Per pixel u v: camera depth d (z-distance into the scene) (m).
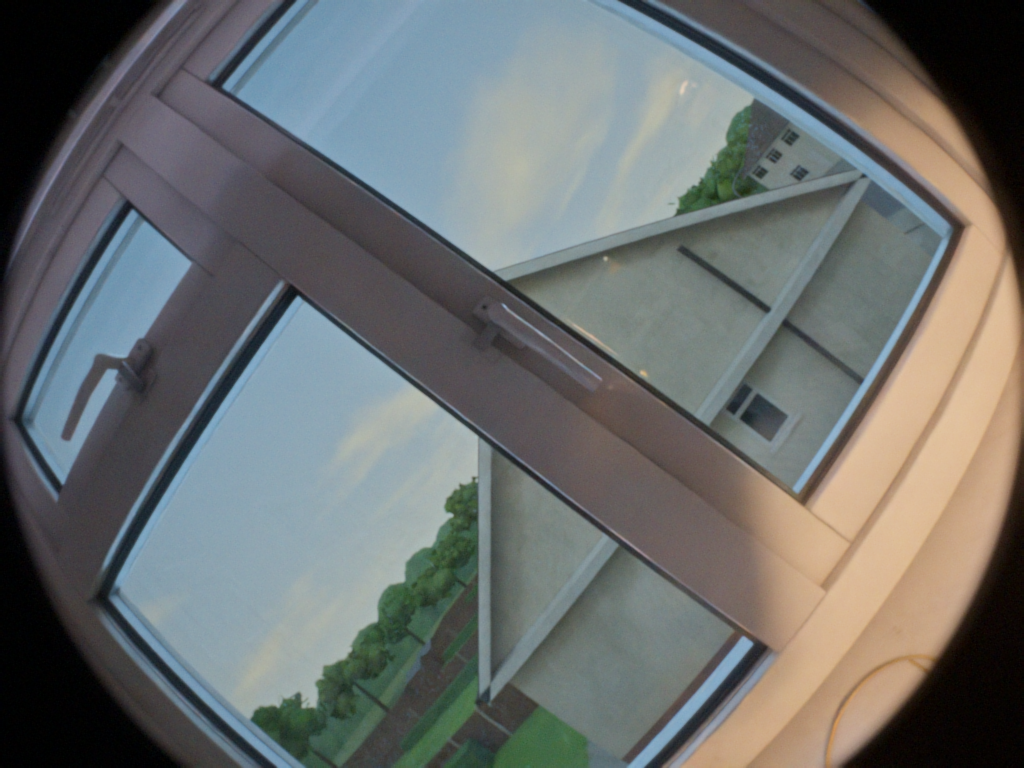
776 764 0.372
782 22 0.462
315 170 0.513
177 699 0.475
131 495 0.488
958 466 0.403
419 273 0.491
